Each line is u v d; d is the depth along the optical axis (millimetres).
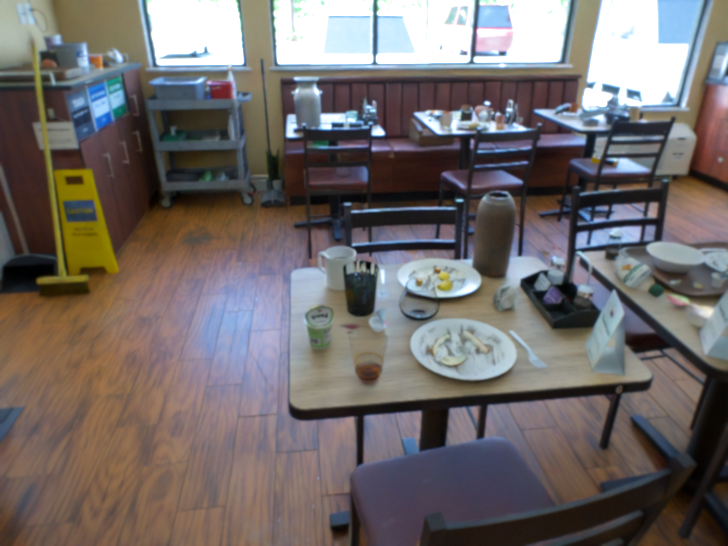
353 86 4199
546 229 3759
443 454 1213
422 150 4051
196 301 2810
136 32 3904
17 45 3241
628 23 9168
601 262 1556
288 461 1810
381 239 3585
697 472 1651
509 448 1230
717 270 1502
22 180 2896
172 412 2030
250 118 4285
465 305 1324
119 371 2261
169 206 4121
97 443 1883
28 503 1653
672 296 1337
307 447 1869
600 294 1905
